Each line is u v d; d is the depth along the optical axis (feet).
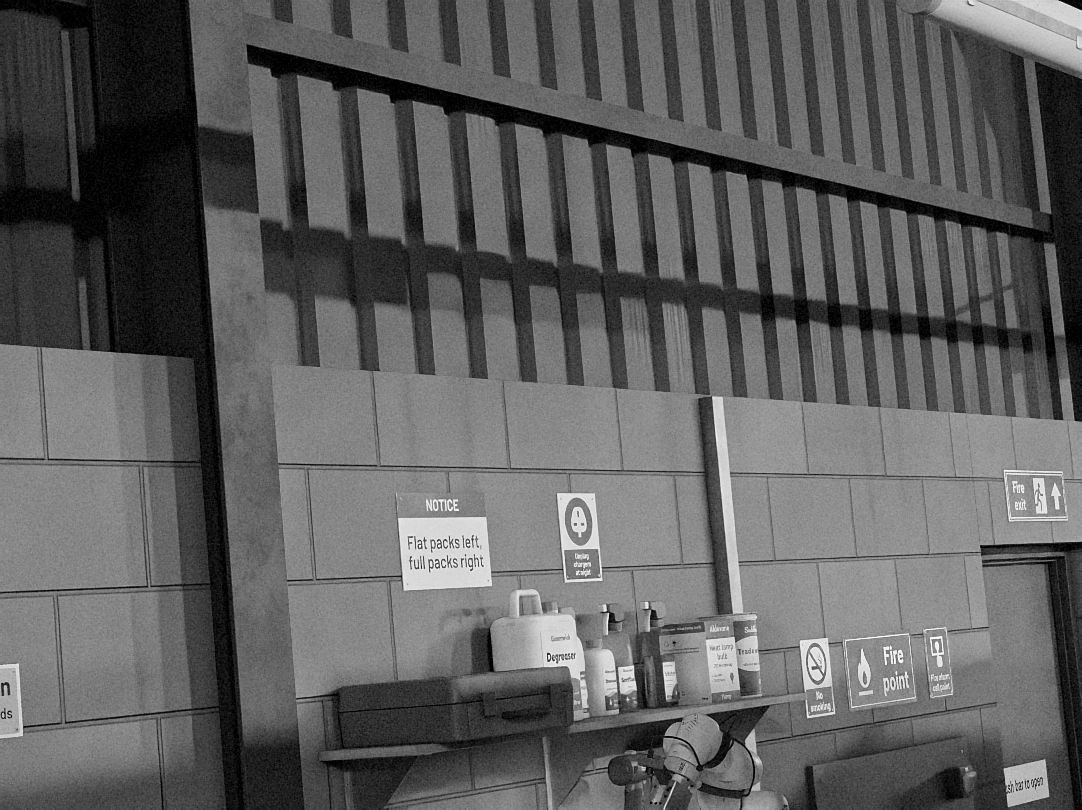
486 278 18.147
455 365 17.672
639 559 18.074
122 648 13.499
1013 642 24.676
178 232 14.408
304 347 16.401
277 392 14.890
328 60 16.490
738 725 18.369
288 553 14.775
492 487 16.636
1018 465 24.144
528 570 16.861
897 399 23.913
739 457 19.523
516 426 16.973
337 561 15.152
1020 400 26.188
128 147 14.638
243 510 13.906
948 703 22.106
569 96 18.971
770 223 21.990
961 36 26.174
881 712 20.985
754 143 21.400
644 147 20.360
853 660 20.661
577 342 19.103
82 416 13.481
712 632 17.764
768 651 19.495
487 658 16.326
